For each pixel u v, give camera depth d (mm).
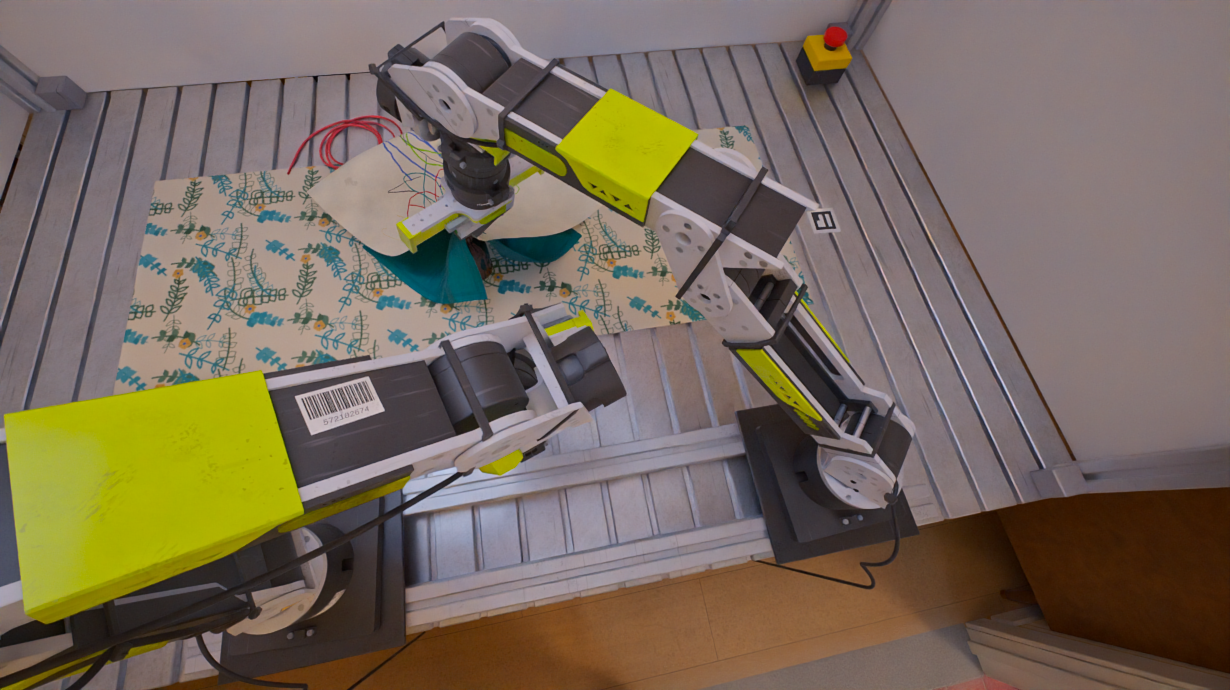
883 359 709
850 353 705
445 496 561
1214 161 490
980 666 1212
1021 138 676
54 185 728
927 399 686
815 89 905
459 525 587
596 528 595
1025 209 684
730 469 632
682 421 652
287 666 486
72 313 656
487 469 335
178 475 178
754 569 1267
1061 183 633
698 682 1166
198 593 294
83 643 218
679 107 867
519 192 764
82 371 635
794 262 757
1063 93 616
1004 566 1308
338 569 477
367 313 681
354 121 801
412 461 228
